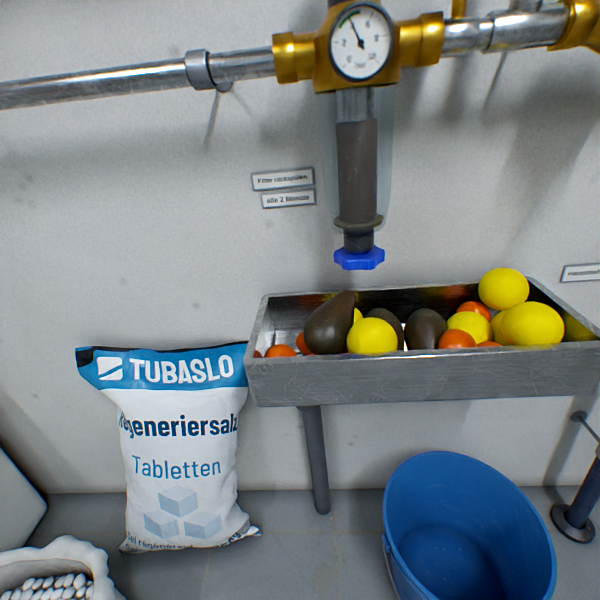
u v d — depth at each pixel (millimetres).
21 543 825
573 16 315
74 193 531
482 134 465
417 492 735
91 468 894
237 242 559
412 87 441
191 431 640
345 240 446
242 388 678
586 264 549
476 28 326
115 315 644
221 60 350
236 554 780
